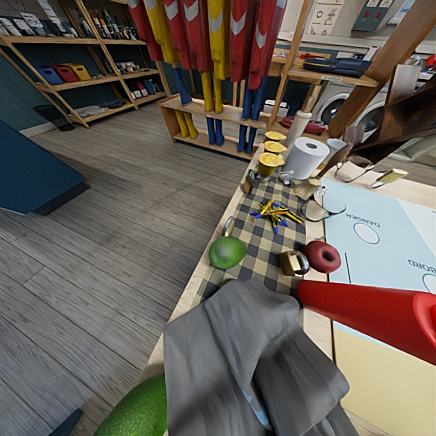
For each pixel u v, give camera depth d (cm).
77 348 63.1
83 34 180.4
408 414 14.9
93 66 202.4
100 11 190.3
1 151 77.9
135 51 245.0
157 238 99.0
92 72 203.6
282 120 124.5
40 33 139.3
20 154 84.2
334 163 26.4
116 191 124.7
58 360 60.5
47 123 180.9
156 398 12.2
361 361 17.2
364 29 144.7
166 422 11.9
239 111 143.4
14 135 80.0
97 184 128.7
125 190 126.2
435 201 38.4
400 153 200.9
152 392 12.4
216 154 175.1
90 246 92.4
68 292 75.9
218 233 27.7
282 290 22.0
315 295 17.6
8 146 79.4
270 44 95.5
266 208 28.1
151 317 71.6
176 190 130.4
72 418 49.9
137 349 64.2
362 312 11.6
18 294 74.0
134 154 163.2
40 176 95.0
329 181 40.1
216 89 117.3
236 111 142.8
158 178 139.4
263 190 36.5
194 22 81.9
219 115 132.3
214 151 174.5
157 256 91.2
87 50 191.4
